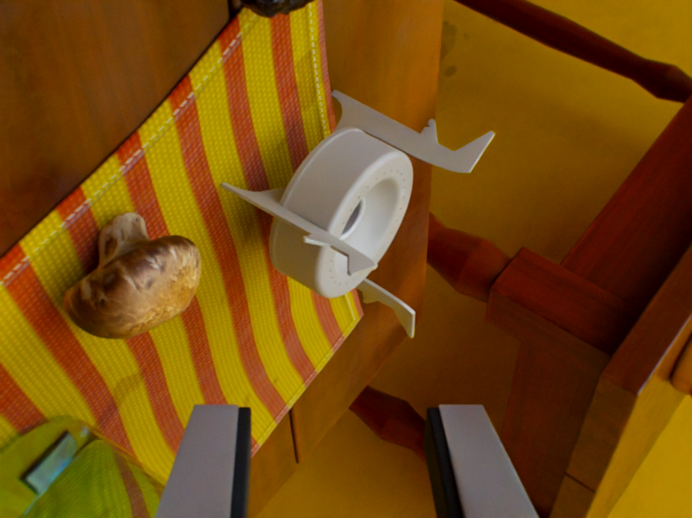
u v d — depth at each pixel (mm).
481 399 1355
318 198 395
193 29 339
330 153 402
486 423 159
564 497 924
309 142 443
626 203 909
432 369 1382
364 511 1272
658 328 771
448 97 1663
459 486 144
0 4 267
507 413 1009
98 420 414
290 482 1296
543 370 912
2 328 333
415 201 588
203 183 390
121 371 410
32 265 329
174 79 345
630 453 979
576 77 1681
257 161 415
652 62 1525
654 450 1308
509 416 1011
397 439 1207
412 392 1363
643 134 1608
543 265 859
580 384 890
